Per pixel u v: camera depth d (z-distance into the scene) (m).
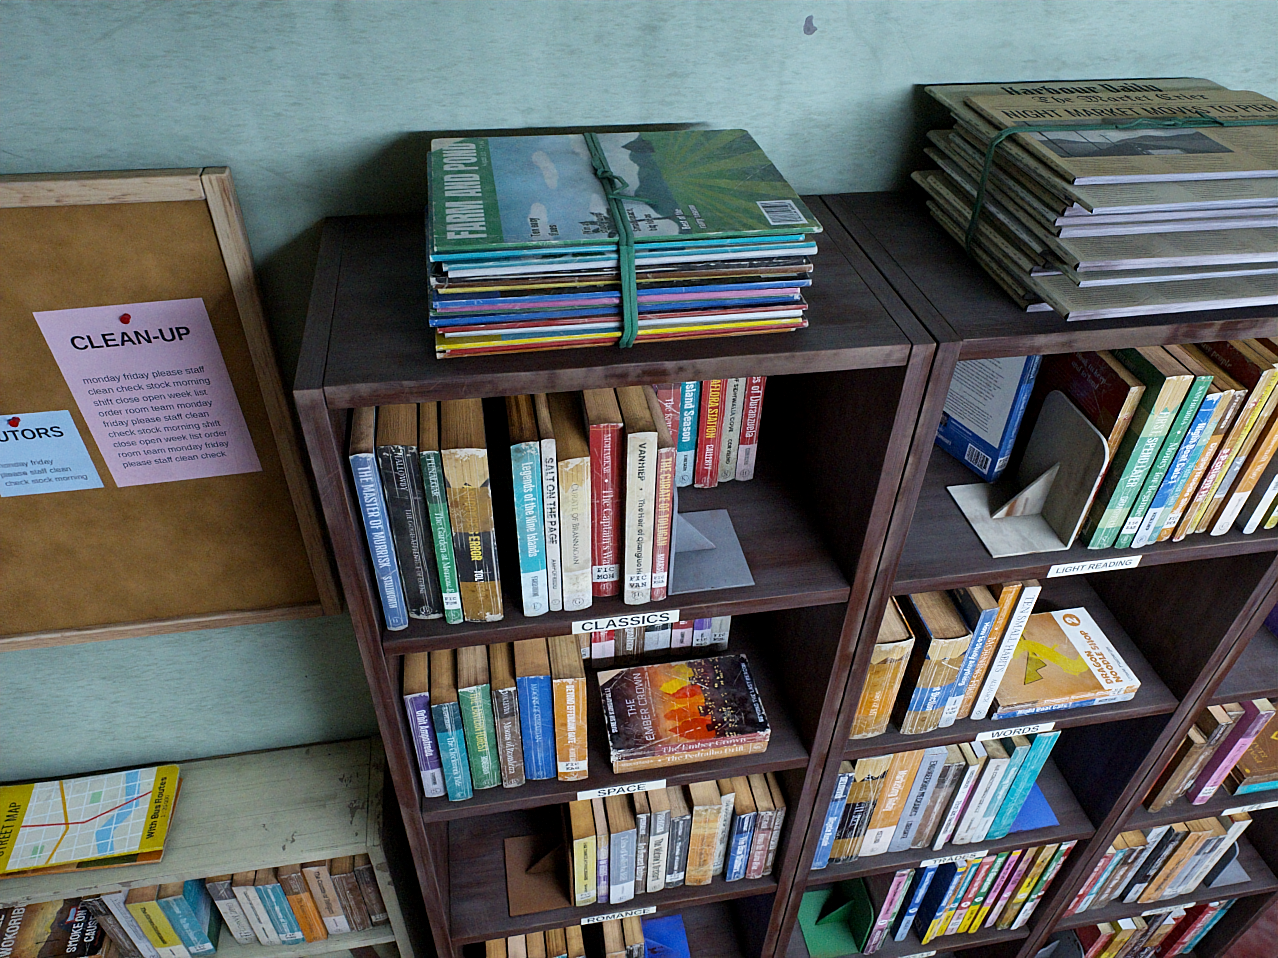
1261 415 0.866
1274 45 0.922
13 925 1.316
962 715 1.110
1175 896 1.592
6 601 1.055
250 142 0.804
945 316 0.747
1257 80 0.943
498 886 1.243
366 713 1.318
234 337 0.901
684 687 1.075
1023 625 1.006
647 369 0.683
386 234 0.830
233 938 1.374
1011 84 0.877
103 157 0.790
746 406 0.942
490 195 0.692
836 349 0.703
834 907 1.558
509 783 1.017
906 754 1.138
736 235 0.658
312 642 1.208
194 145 0.798
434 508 0.746
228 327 0.893
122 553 1.042
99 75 0.751
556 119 0.840
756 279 0.681
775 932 1.350
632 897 1.233
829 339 0.714
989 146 0.765
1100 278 0.695
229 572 1.088
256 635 1.181
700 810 1.132
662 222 0.665
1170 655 1.151
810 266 0.679
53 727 1.220
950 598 1.032
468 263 0.626
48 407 0.912
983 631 0.994
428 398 0.664
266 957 1.358
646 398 0.804
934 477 1.020
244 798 1.265
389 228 0.840
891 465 0.789
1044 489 0.951
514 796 1.014
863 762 1.125
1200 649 1.100
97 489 0.982
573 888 1.244
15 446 0.931
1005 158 0.774
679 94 0.846
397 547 0.780
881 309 0.753
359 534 0.749
